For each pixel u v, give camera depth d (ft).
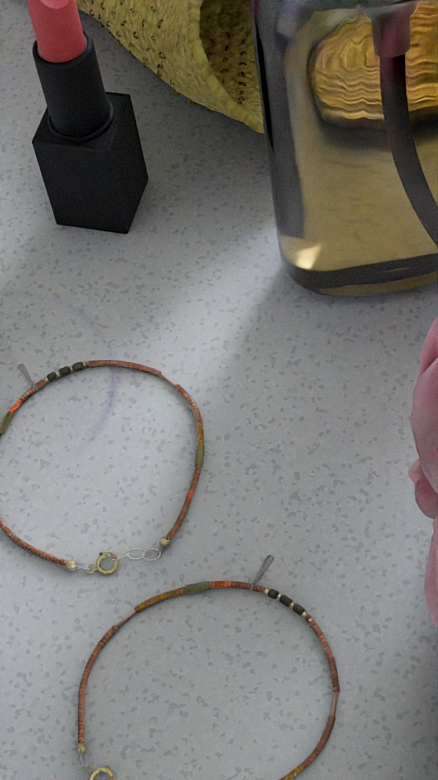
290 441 1.293
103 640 1.202
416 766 1.126
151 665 1.192
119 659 1.197
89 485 1.289
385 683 1.164
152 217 1.447
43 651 1.208
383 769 1.127
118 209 1.407
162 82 1.545
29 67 1.576
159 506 1.270
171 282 1.401
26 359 1.369
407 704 1.153
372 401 1.307
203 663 1.188
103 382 1.346
